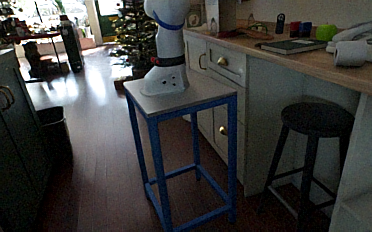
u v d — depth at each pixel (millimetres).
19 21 4513
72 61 4698
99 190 1611
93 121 2595
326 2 1056
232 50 1206
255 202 1413
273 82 1194
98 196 1560
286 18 1308
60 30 4440
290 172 1244
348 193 752
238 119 1297
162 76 987
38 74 4213
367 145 687
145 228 1310
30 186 1338
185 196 1502
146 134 2249
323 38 977
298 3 1207
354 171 716
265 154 1366
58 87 3845
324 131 871
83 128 2462
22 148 1318
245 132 1262
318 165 1297
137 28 3069
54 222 1397
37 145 1555
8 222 1051
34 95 3570
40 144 1609
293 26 1136
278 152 1119
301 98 1292
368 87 566
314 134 886
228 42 1194
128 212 1421
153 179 1468
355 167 710
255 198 1441
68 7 10877
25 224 1203
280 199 1139
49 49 6896
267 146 1347
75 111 2888
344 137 958
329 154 1209
